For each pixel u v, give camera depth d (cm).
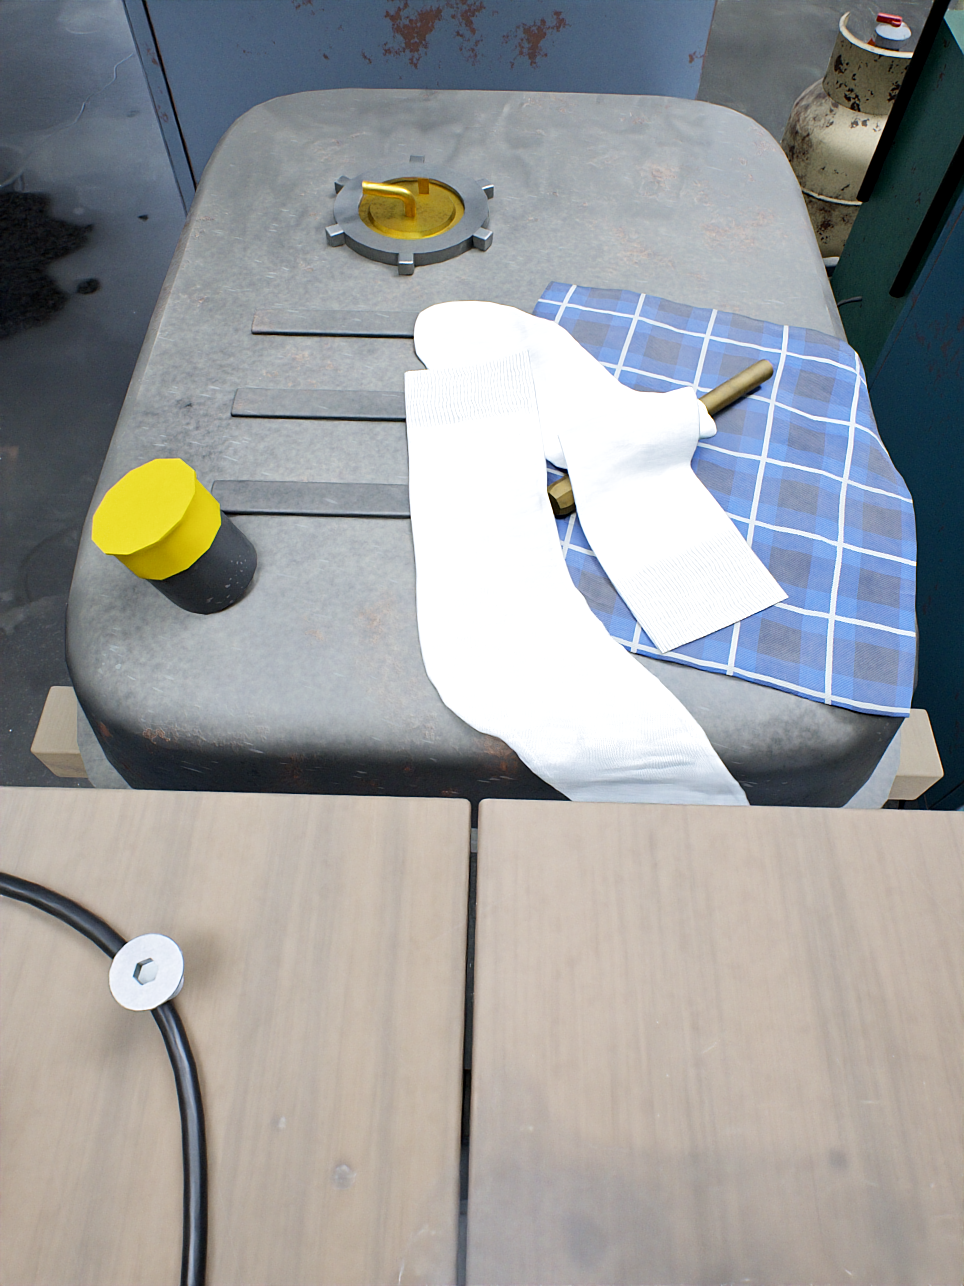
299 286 54.7
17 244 180.1
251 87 77.2
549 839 22.4
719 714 39.4
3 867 21.9
